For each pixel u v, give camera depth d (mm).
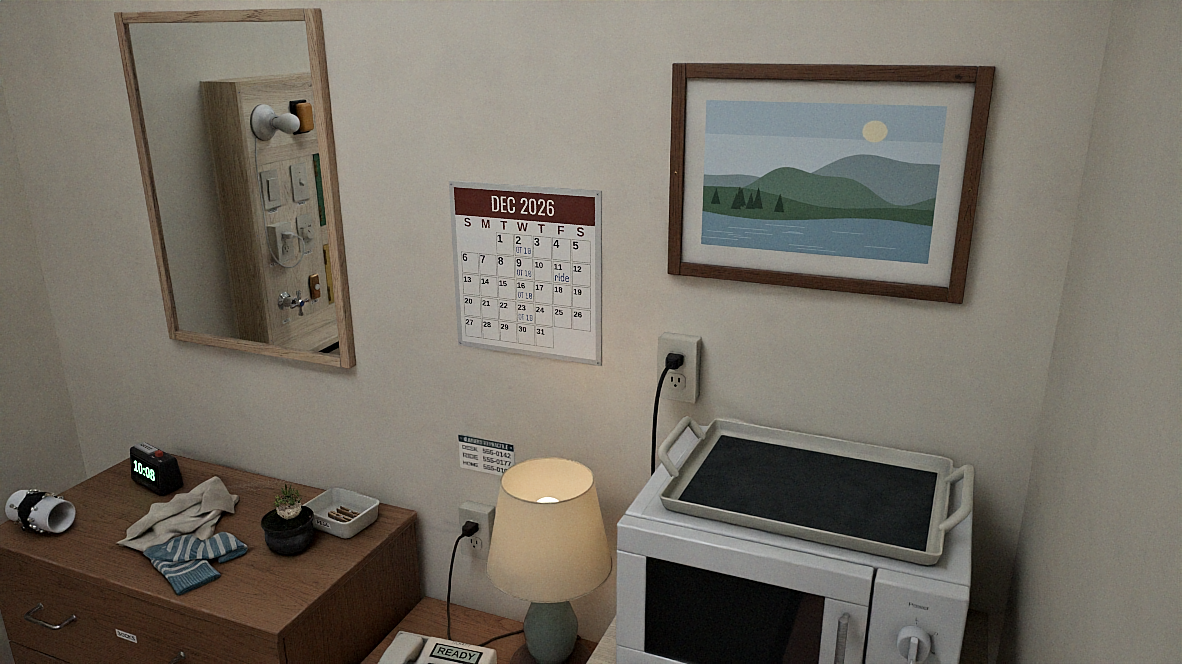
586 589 1525
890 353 1420
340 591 1692
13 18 1953
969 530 1230
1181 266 636
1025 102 1237
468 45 1543
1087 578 826
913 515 1259
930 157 1296
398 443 1892
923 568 1147
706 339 1538
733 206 1434
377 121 1664
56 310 2203
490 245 1644
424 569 1977
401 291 1764
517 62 1517
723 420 1517
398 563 1870
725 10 1357
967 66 1235
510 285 1654
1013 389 1362
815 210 1385
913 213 1329
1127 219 866
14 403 2153
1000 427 1388
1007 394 1368
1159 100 789
